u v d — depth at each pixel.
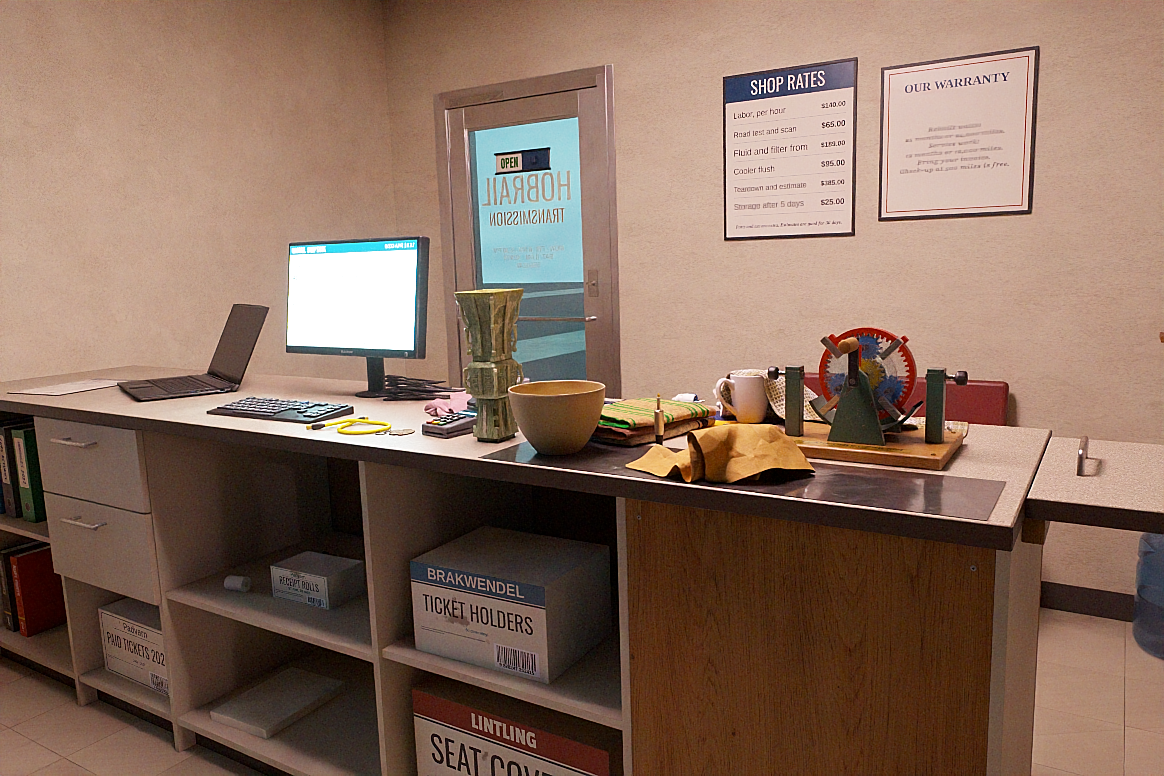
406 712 1.913
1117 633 2.850
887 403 1.470
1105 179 2.783
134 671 2.506
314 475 2.664
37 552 2.866
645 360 3.788
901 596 1.216
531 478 1.497
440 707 1.824
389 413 2.063
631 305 3.784
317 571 2.133
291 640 2.623
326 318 2.306
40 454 2.450
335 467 2.686
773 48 3.289
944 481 1.309
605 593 1.847
